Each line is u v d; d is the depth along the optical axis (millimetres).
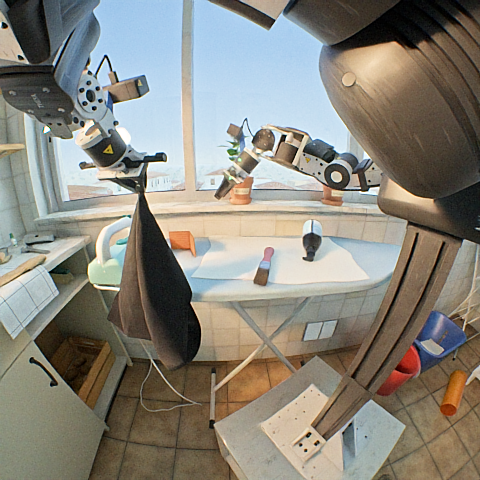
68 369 856
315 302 991
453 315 1236
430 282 162
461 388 581
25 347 376
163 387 957
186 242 623
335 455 306
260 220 798
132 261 357
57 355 799
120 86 194
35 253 554
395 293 201
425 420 587
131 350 1097
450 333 890
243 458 360
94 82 155
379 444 329
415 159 52
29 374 360
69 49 80
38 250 556
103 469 492
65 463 340
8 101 81
